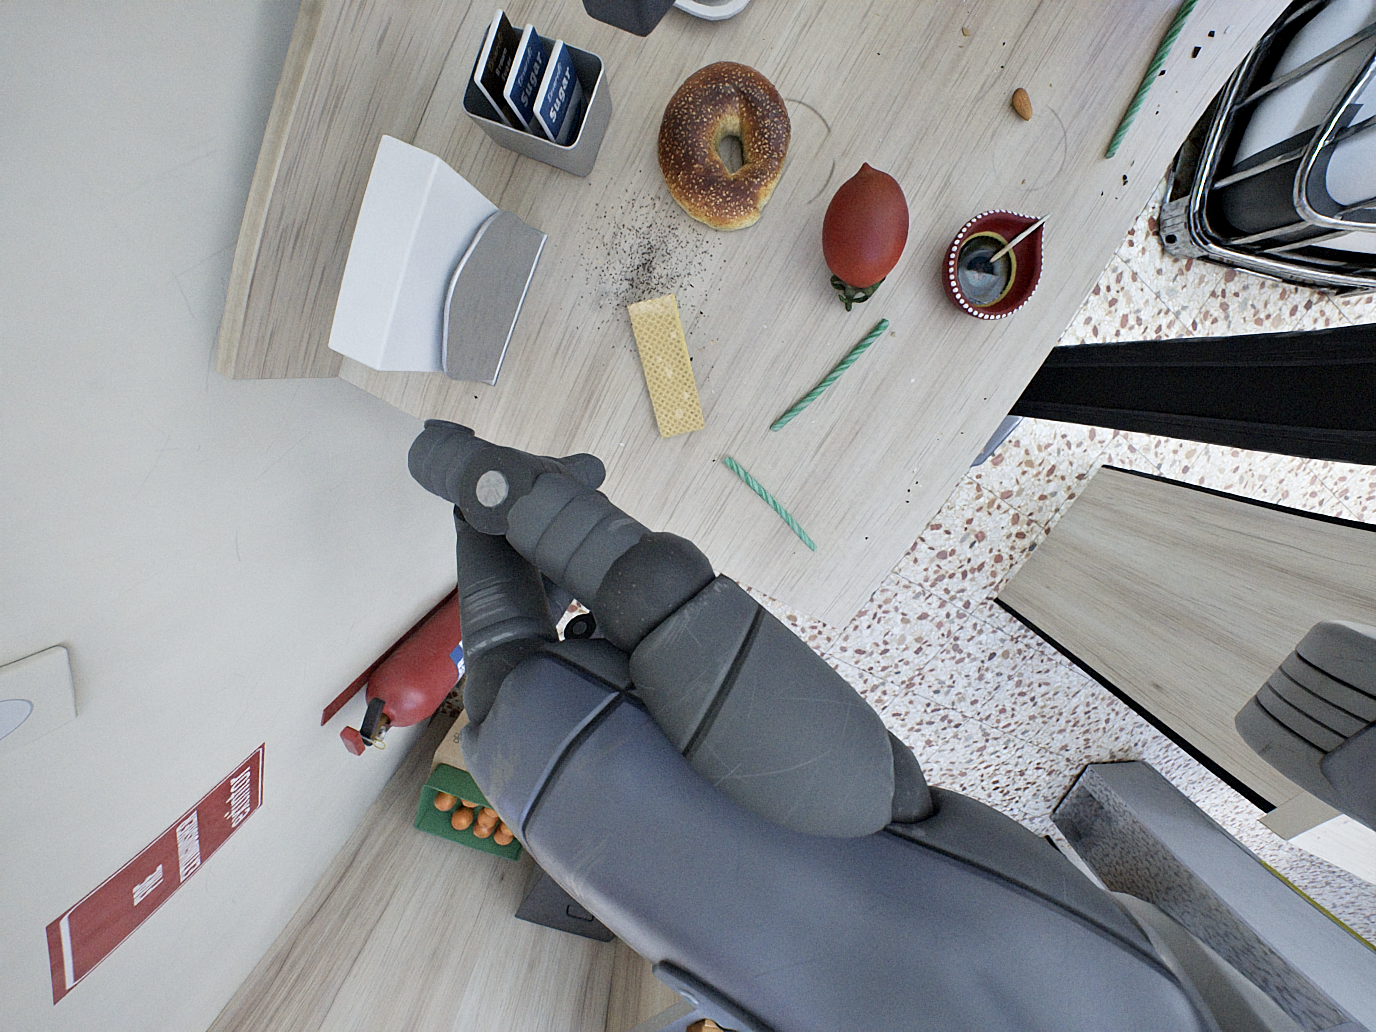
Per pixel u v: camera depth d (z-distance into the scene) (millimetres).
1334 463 1250
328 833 877
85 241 147
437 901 1054
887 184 205
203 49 150
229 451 271
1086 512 1243
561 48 186
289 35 174
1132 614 981
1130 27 220
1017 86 236
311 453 357
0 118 121
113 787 273
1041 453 1249
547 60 206
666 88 242
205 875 441
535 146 229
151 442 212
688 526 341
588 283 282
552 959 1061
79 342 160
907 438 317
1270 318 1089
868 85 240
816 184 261
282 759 533
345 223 237
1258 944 1068
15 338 142
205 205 183
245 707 407
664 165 241
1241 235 933
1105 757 1744
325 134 193
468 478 67
